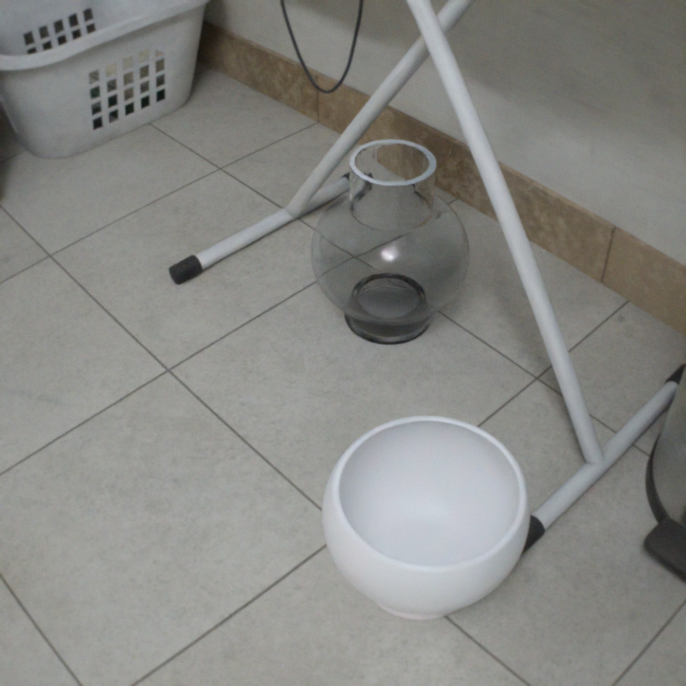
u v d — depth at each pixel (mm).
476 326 1176
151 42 1444
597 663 819
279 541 936
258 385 1101
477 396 1086
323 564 915
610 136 1108
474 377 1109
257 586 894
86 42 1321
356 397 1086
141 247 1304
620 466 1002
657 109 1027
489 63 1204
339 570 821
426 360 1131
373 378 1109
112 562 912
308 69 1511
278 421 1059
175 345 1153
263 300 1215
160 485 989
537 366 1122
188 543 932
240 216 1356
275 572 907
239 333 1168
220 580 899
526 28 1119
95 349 1148
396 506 930
